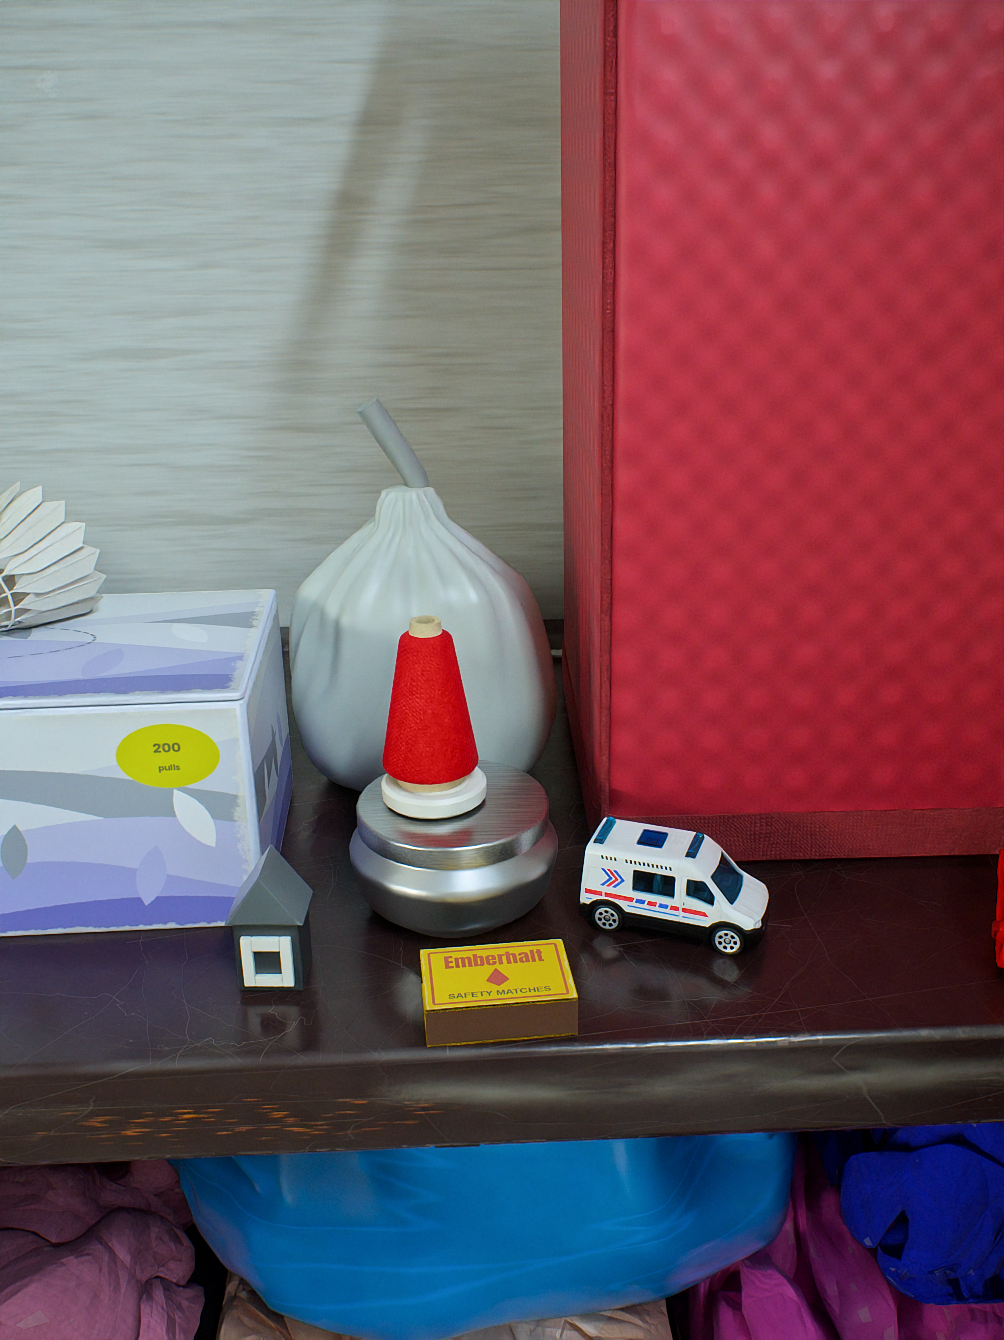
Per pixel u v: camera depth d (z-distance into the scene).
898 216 0.448
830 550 0.494
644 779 0.530
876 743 0.527
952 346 0.466
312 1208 0.613
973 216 0.448
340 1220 0.610
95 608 0.559
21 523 0.520
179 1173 0.700
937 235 0.451
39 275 0.752
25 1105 0.437
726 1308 0.694
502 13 0.712
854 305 0.459
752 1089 0.449
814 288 0.456
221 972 0.481
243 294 0.762
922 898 0.522
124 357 0.772
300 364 0.778
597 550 0.502
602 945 0.494
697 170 0.440
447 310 0.770
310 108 0.725
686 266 0.452
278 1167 0.619
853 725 0.523
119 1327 0.666
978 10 0.423
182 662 0.499
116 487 0.801
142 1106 0.440
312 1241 0.614
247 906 0.453
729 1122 0.454
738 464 0.480
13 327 0.763
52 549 0.521
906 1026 0.447
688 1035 0.444
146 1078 0.435
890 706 0.521
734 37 0.424
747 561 0.495
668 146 0.437
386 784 0.499
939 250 0.453
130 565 0.821
